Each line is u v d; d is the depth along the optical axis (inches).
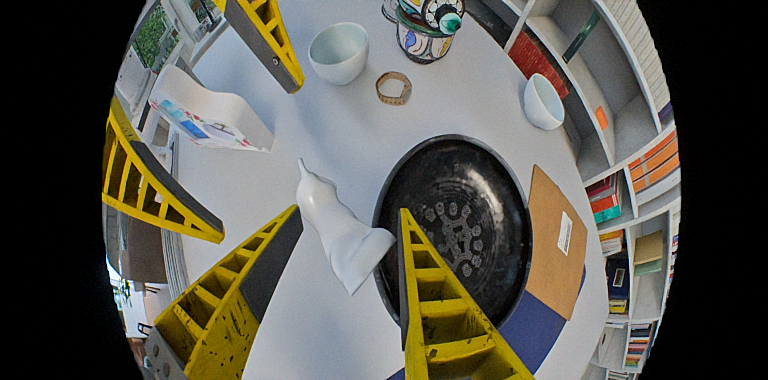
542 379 8.17
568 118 22.45
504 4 23.55
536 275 10.12
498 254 9.66
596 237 11.23
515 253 9.04
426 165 10.16
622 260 11.83
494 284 9.11
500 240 9.81
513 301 7.64
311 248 10.38
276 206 10.80
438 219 10.39
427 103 12.90
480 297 9.04
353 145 11.91
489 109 13.20
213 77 13.67
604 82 12.04
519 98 13.89
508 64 14.93
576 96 19.88
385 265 8.79
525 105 12.68
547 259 10.38
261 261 2.27
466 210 10.53
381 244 3.32
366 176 11.49
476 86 13.66
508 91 13.93
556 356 8.61
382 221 9.06
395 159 11.81
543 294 9.78
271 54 2.20
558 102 11.21
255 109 12.42
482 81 13.87
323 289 9.90
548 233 10.83
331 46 12.26
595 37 9.59
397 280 8.96
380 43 14.23
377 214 8.01
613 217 11.10
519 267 8.52
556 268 10.22
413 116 12.58
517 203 9.23
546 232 10.84
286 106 12.48
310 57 10.06
